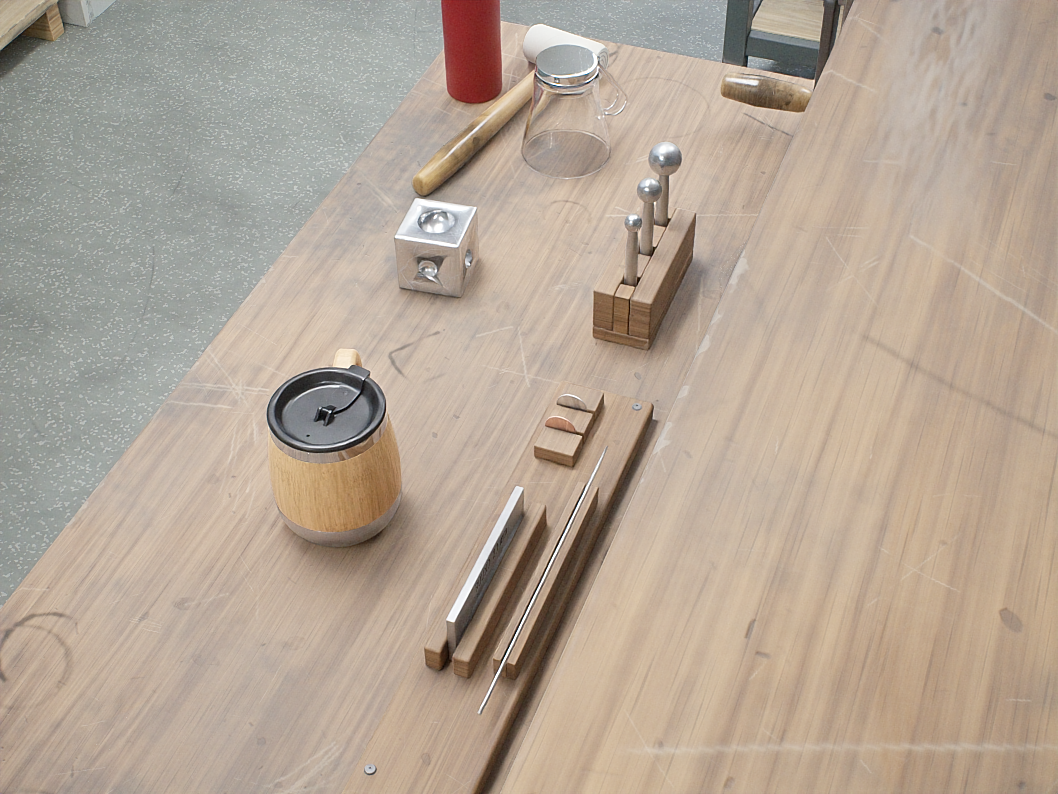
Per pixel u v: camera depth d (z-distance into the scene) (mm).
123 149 2783
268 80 2944
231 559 1041
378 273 1262
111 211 2648
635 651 409
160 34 3073
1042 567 428
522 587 1000
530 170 1364
